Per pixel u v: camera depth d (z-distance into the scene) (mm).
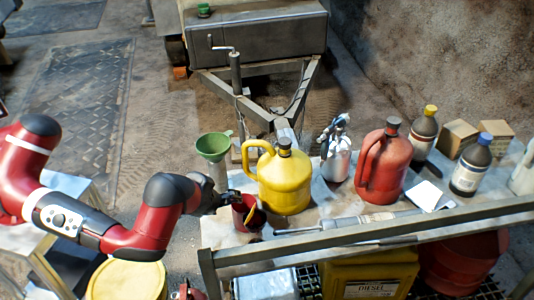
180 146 2719
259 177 1149
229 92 2328
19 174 884
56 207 837
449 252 1397
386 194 1180
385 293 1454
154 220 791
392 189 1169
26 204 849
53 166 2609
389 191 1173
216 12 2495
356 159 1385
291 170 1114
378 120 2853
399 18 3141
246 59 2541
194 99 3158
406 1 3111
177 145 2729
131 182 2471
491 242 1377
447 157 1373
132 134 2845
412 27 3013
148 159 2631
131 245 790
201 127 2875
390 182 1144
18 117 3057
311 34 2504
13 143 887
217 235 1161
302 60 2575
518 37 2228
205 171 2521
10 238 1362
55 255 1791
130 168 2570
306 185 1145
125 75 3486
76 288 1680
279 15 2422
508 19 2297
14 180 875
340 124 1164
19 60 3796
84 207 851
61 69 3614
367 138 1147
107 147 2736
